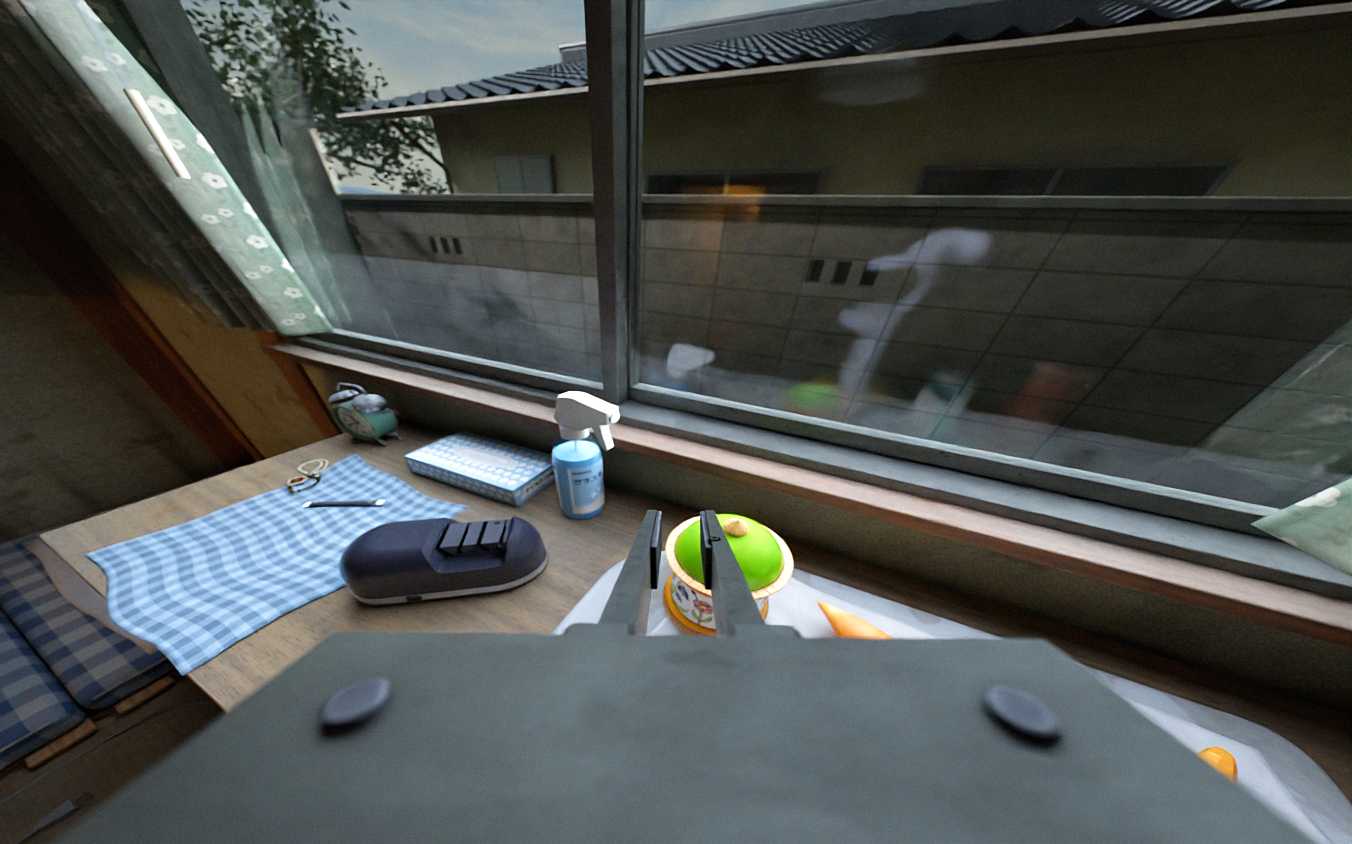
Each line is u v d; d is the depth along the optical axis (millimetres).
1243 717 362
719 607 98
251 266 683
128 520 530
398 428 807
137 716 828
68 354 1158
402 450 728
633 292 517
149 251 707
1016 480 441
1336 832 271
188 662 363
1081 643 425
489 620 418
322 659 52
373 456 705
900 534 487
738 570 103
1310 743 345
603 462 657
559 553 510
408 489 619
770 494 540
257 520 540
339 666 50
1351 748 343
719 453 510
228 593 433
